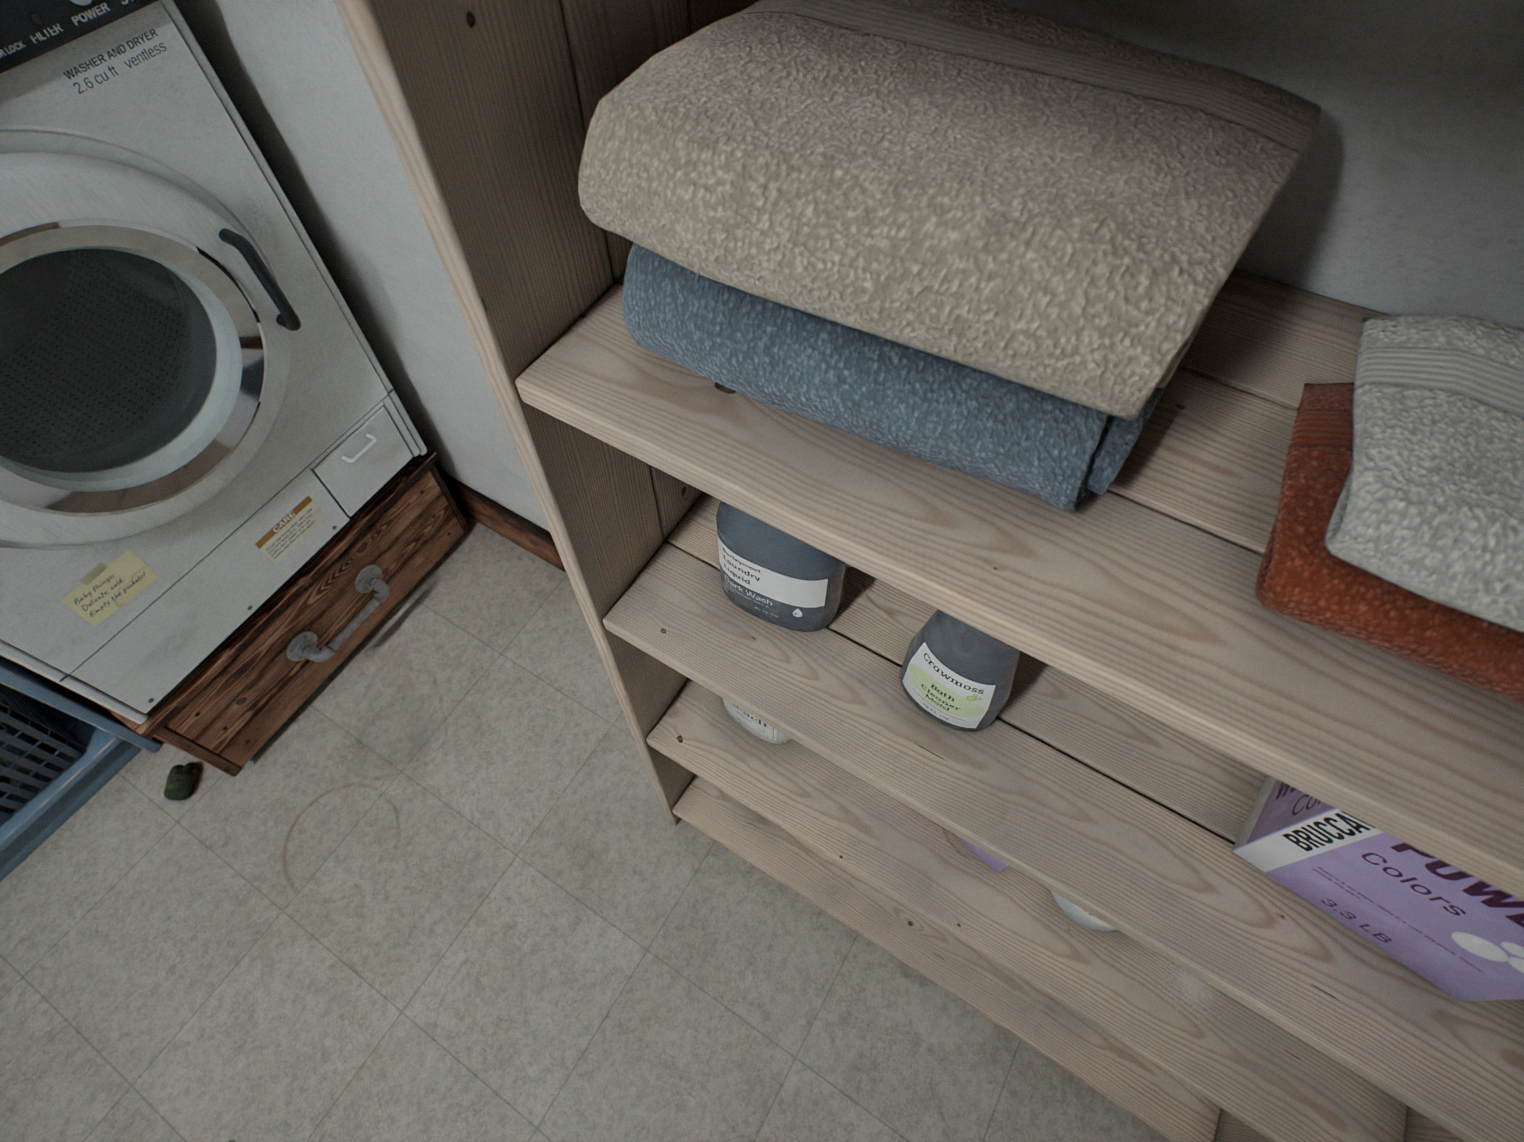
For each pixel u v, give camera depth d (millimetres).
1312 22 447
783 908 1456
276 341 1176
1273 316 530
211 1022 1395
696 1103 1306
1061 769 716
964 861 1017
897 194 352
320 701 1702
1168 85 381
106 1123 1329
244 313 1114
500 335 494
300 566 1479
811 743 739
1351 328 521
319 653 1560
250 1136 1309
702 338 457
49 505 1012
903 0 430
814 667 777
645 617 812
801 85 404
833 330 430
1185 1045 906
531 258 487
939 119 380
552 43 427
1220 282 324
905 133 374
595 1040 1358
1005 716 744
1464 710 386
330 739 1657
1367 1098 879
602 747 1628
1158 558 436
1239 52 472
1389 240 501
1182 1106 1187
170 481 1135
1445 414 357
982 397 410
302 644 1571
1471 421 354
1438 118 449
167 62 961
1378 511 344
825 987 1387
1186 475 464
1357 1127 867
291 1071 1352
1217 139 356
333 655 1676
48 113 893
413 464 1649
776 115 388
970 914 984
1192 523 450
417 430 1728
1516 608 329
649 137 392
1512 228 467
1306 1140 862
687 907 1463
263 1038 1379
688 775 1437
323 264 1249
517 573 1853
